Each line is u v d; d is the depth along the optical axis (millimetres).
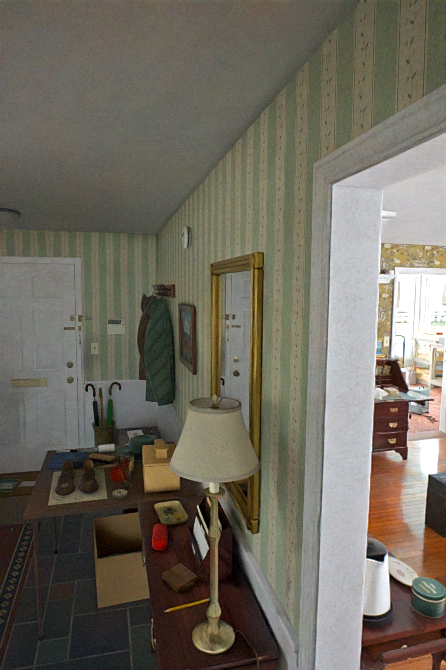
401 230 3909
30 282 4091
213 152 1741
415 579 1471
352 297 969
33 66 1064
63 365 4245
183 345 2771
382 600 1364
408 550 3019
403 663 2082
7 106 1300
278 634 1280
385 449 4584
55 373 4227
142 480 2476
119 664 2072
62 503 2192
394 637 1325
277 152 1228
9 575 2705
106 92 1209
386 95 742
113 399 4387
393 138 709
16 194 2529
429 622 1370
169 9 843
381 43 751
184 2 822
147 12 853
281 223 1210
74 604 2473
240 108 1313
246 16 864
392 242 4876
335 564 1029
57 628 2291
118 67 1070
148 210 3036
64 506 2166
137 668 2051
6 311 4074
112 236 4229
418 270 5078
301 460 1108
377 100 767
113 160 1856
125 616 2387
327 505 1007
